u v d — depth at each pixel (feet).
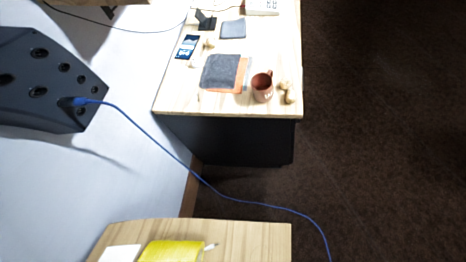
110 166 2.434
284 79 3.128
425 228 4.257
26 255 2.025
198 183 4.741
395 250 4.091
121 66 2.586
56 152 1.955
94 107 1.999
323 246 4.096
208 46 3.634
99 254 2.288
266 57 3.558
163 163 3.468
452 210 4.418
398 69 6.300
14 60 1.538
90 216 2.327
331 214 4.367
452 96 5.748
